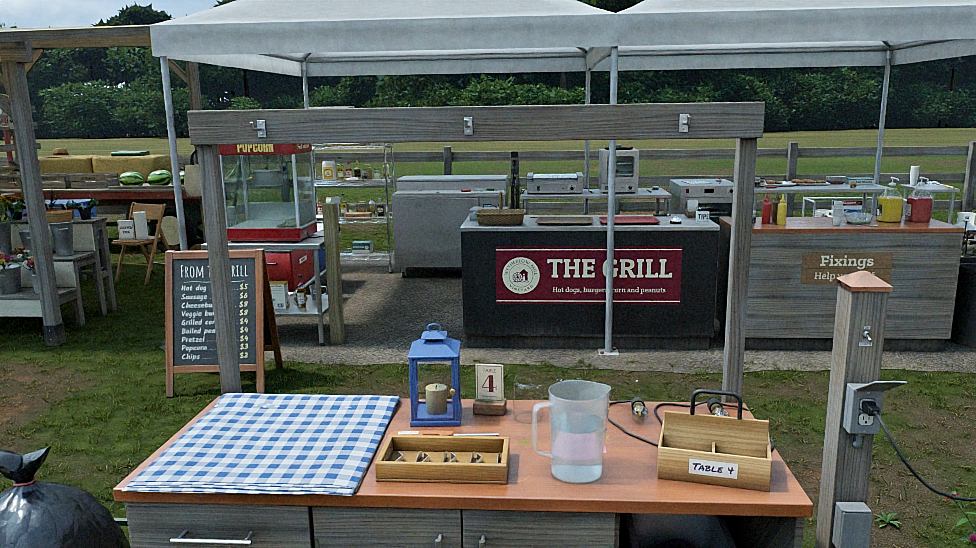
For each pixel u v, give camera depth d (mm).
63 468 3706
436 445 1776
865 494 1963
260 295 4650
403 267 7789
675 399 4464
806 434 3954
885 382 1730
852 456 1942
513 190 7801
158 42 5036
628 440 1843
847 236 5105
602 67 7918
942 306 5164
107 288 6621
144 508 1660
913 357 5132
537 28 4846
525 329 5411
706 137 1905
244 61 6604
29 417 4343
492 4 5152
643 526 2039
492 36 4877
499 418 1987
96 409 4446
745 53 7722
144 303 6942
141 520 1667
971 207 10028
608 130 1918
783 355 5213
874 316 1858
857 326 1867
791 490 1592
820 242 5127
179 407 4446
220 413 2016
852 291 1849
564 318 5372
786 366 4992
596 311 5344
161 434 4084
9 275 5881
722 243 5601
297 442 1838
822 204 10255
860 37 4720
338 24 4930
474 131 1943
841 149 10079
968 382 4646
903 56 7445
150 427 4177
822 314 5235
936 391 4527
